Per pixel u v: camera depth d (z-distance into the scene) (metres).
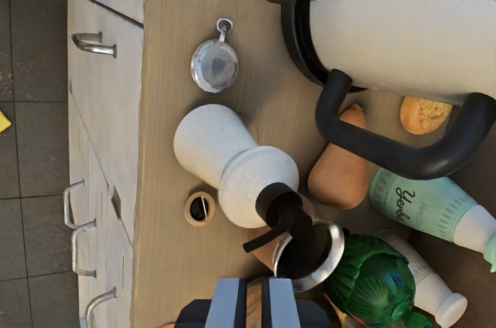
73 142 1.006
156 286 0.450
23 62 1.076
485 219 0.454
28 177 1.201
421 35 0.279
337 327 0.455
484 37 0.243
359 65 0.347
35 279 1.340
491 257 0.436
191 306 0.087
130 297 0.469
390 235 0.592
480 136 0.264
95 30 0.599
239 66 0.390
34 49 1.077
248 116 0.418
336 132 0.346
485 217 0.456
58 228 1.309
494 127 0.520
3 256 1.257
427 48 0.279
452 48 0.263
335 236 0.416
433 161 0.272
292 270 0.434
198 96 0.382
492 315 0.531
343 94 0.377
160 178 0.398
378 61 0.324
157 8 0.334
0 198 1.186
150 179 0.393
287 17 0.378
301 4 0.374
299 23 0.387
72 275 1.400
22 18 1.034
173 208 0.419
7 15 1.015
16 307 1.346
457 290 0.578
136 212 0.417
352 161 0.447
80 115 0.839
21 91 1.102
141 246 0.419
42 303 1.387
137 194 0.409
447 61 0.271
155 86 0.359
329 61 0.378
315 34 0.370
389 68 0.320
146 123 0.369
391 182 0.526
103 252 0.642
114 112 0.497
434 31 0.270
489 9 0.238
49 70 1.115
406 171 0.287
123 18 0.430
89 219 0.788
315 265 0.433
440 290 0.517
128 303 0.480
